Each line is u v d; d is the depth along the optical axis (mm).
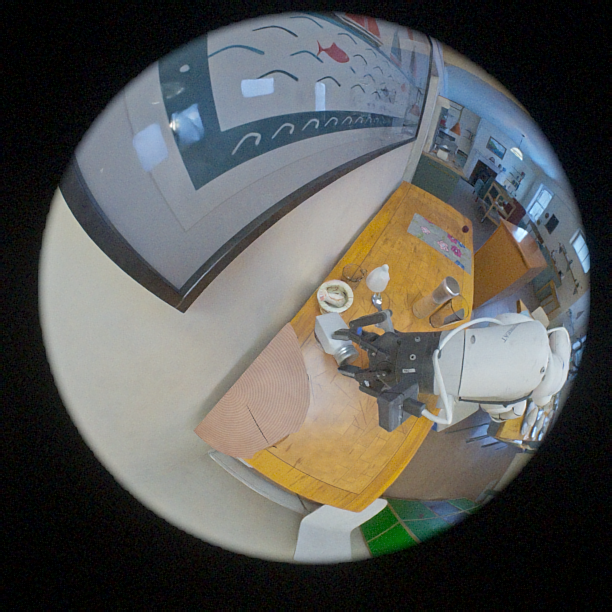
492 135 1437
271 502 447
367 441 347
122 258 66
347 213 513
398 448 321
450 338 128
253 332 410
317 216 366
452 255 678
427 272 618
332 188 345
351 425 378
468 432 720
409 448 315
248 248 243
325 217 402
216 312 251
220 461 630
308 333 519
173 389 214
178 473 280
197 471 402
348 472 289
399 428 360
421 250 677
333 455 326
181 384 233
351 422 383
